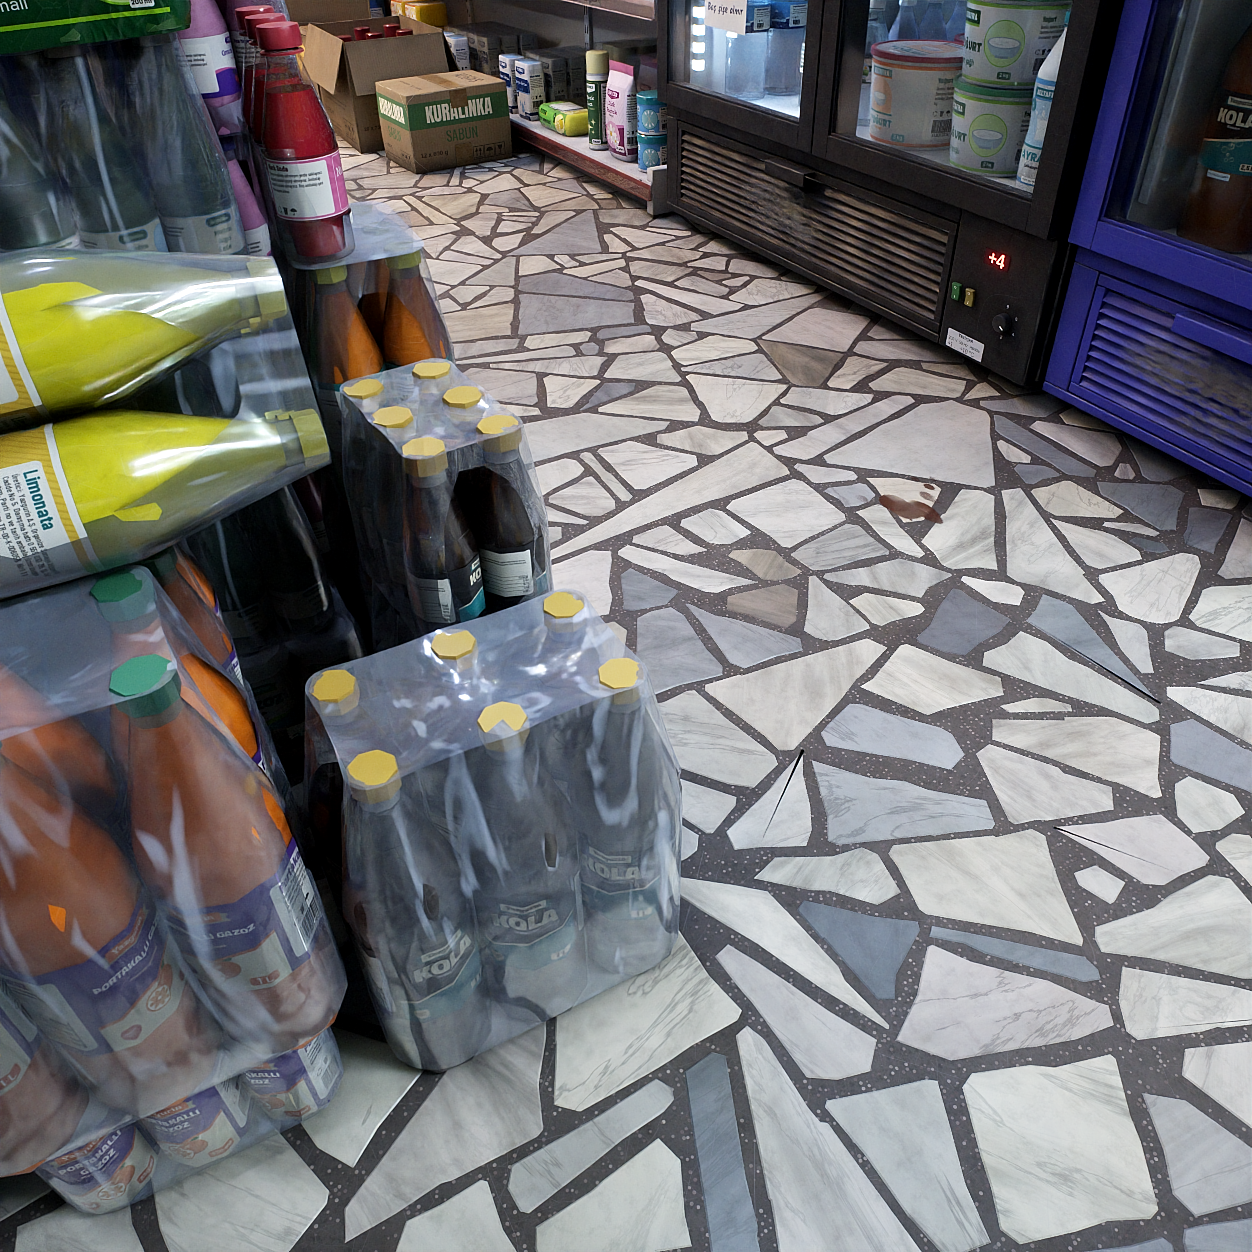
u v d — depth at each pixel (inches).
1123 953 31.05
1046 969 30.69
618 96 90.61
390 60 106.88
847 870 33.83
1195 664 41.68
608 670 24.87
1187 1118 26.91
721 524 50.60
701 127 80.46
